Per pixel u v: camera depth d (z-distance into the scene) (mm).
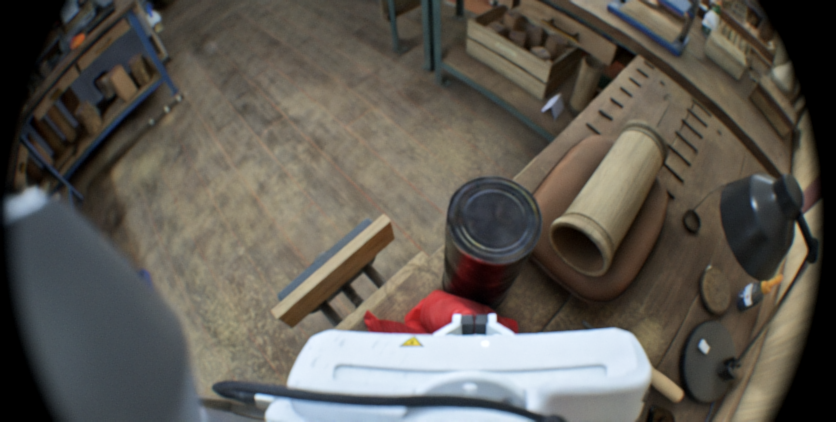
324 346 212
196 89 1992
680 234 568
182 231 1531
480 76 1595
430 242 1443
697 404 427
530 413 123
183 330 57
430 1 1486
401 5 1798
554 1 927
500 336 213
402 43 1998
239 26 2289
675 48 765
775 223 218
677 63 762
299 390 128
